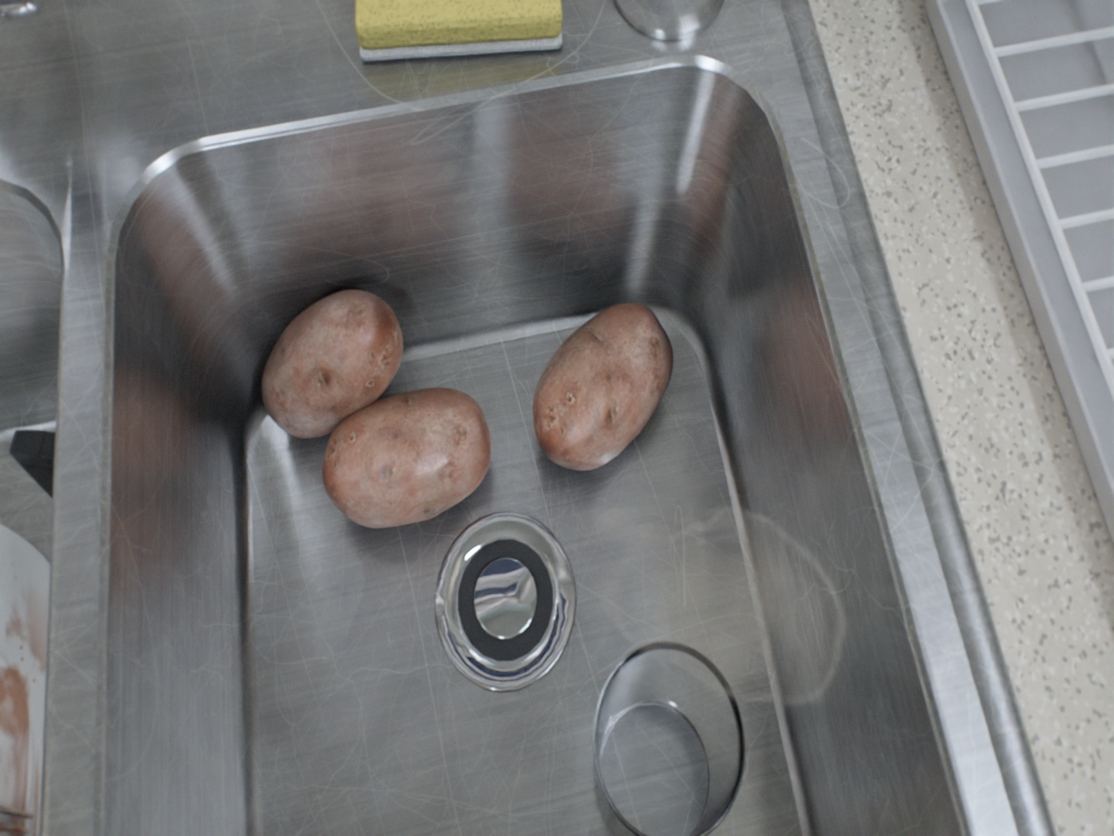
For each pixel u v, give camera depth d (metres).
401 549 0.613
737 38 0.533
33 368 0.595
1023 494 0.446
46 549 0.607
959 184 0.506
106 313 0.464
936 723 0.409
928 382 0.465
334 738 0.572
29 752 0.558
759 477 0.591
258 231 0.552
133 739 0.423
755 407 0.586
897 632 0.433
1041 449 0.455
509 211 0.584
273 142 0.508
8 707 0.566
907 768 0.436
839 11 0.545
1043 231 0.492
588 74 0.523
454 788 0.564
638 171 0.583
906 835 0.443
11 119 0.501
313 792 0.561
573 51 0.526
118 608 0.427
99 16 0.526
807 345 0.500
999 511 0.443
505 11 0.506
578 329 0.623
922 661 0.417
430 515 0.592
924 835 0.426
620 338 0.608
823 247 0.487
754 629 0.601
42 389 0.611
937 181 0.506
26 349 0.581
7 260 0.528
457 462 0.585
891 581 0.434
